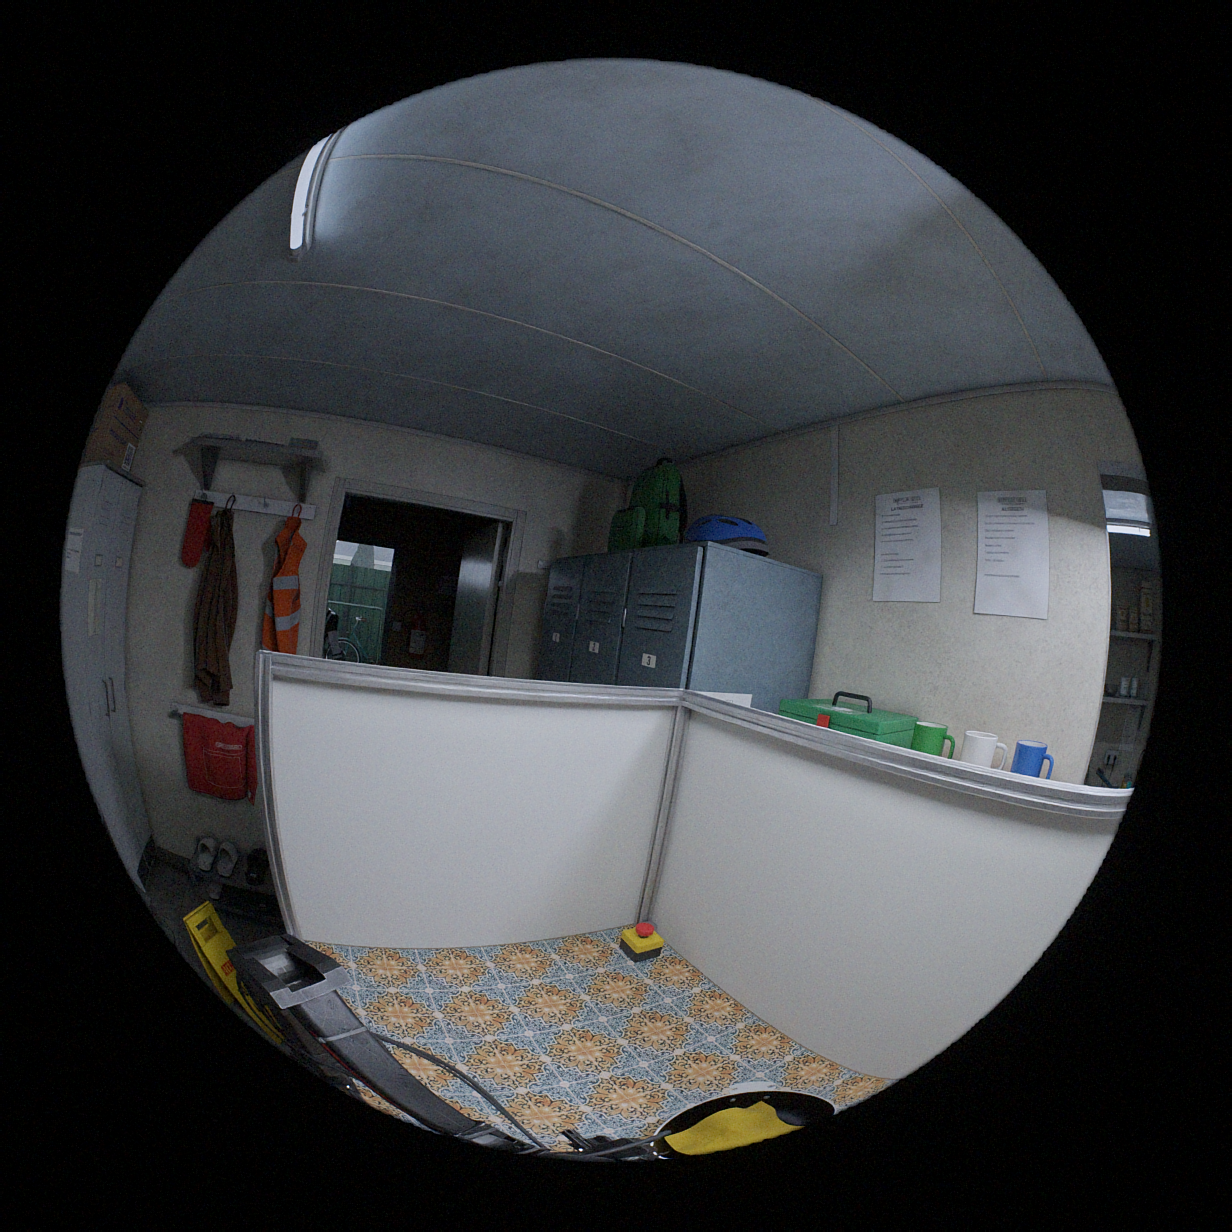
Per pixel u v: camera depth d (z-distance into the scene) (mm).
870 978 477
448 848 783
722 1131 261
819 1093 335
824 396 1191
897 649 1080
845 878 591
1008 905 330
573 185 559
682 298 885
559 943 875
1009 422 786
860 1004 466
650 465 2121
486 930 818
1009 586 808
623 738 951
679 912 906
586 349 1171
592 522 2350
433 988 630
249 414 1503
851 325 827
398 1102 140
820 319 843
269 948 226
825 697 1265
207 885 1254
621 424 1687
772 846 736
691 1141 251
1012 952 270
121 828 759
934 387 945
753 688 1200
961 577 932
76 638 680
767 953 674
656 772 995
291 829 638
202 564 1456
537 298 939
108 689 971
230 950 191
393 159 420
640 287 865
